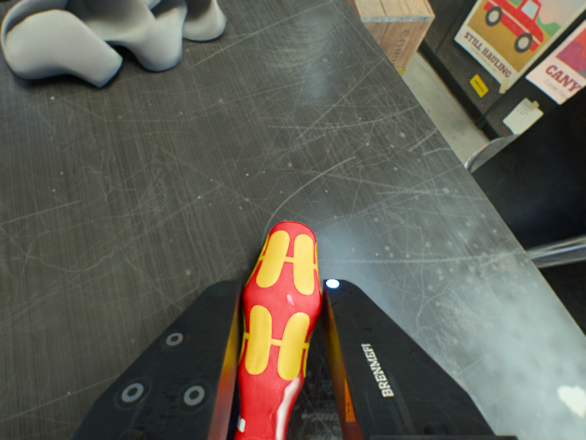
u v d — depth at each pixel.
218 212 0.168
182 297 0.149
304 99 0.206
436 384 0.083
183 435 0.069
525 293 0.165
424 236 0.173
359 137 0.197
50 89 0.191
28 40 0.164
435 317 0.156
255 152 0.186
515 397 0.144
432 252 0.170
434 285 0.162
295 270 0.122
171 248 0.158
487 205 0.185
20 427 0.123
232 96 0.201
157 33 0.183
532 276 0.169
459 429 0.071
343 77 0.217
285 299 0.115
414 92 1.537
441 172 0.192
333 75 0.217
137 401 0.077
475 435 0.064
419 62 1.628
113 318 0.142
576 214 0.236
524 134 0.261
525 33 1.129
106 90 0.194
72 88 0.192
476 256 0.171
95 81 0.185
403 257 0.167
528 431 0.139
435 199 0.184
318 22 0.239
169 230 0.161
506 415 0.141
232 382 0.104
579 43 0.968
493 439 0.063
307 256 0.129
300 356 0.117
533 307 0.162
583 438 0.140
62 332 0.138
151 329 0.142
